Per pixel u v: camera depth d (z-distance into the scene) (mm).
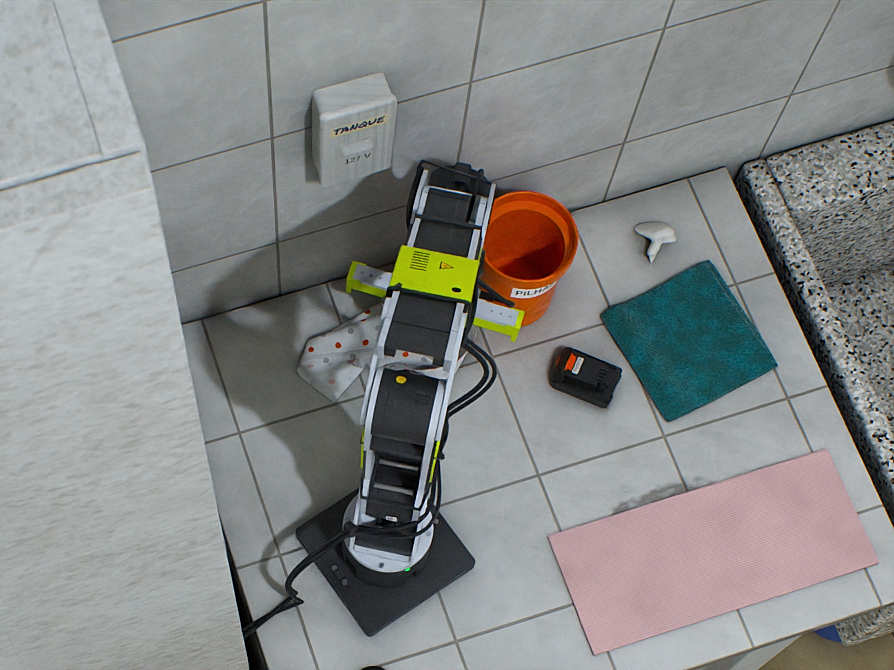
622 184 1729
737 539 1620
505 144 1557
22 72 610
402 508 1470
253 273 1644
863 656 2488
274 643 1584
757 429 1663
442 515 1630
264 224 1552
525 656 1582
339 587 1588
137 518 945
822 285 1720
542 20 1367
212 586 1136
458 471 1646
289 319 1701
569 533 1621
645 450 1655
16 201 594
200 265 1589
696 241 1735
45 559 961
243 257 1603
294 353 1688
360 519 1533
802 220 1776
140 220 616
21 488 840
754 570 1610
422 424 1215
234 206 1499
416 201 1370
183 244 1537
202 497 947
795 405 1673
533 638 1588
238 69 1290
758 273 1723
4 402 732
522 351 1691
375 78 1360
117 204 599
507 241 1686
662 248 1732
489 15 1334
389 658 1580
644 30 1438
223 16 1217
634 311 1697
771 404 1673
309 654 1581
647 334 1689
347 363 1683
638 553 1615
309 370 1680
